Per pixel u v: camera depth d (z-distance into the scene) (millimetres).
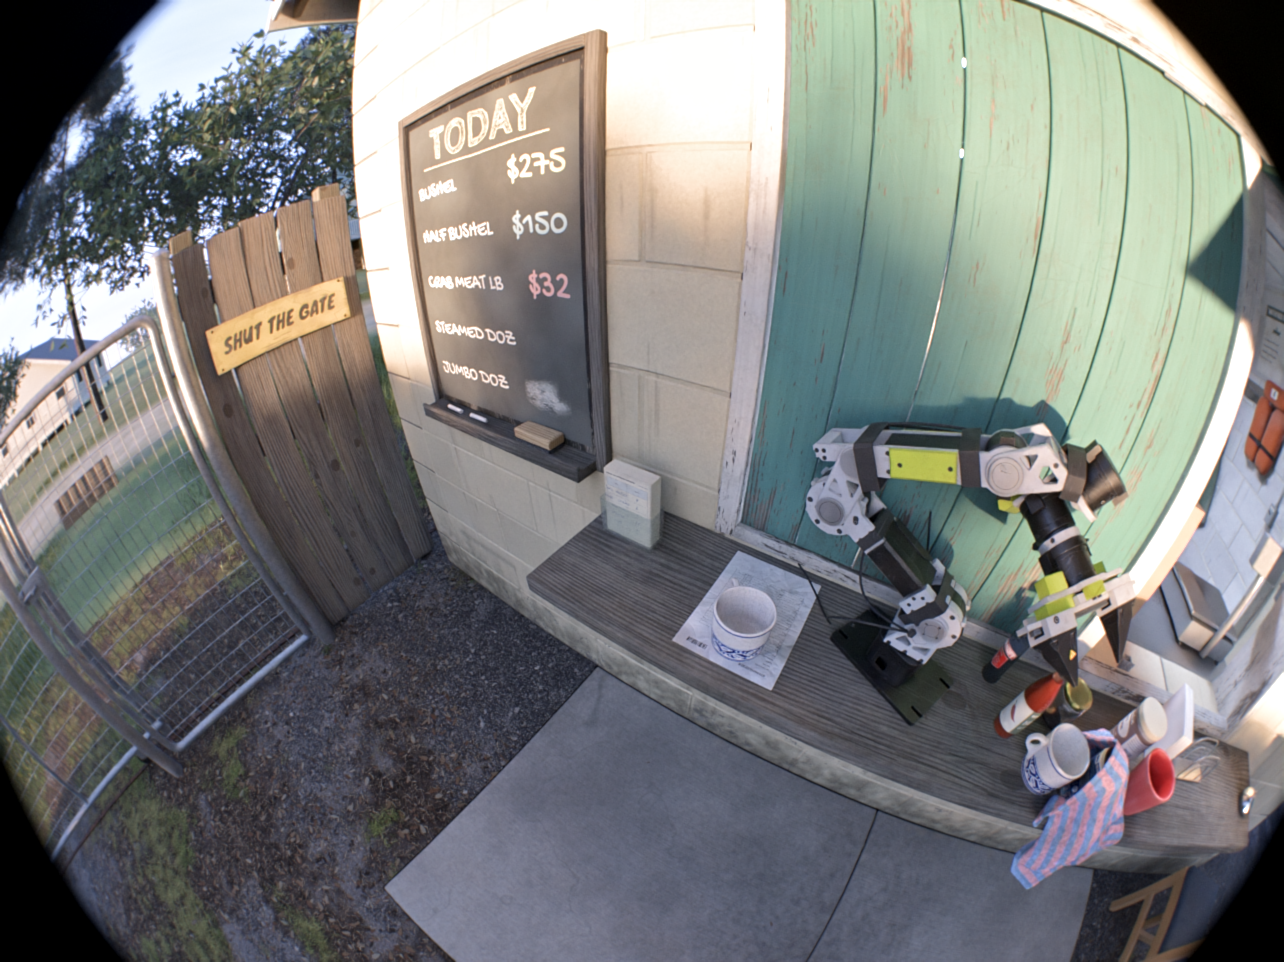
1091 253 286
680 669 637
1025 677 563
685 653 658
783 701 586
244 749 1054
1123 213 222
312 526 1411
